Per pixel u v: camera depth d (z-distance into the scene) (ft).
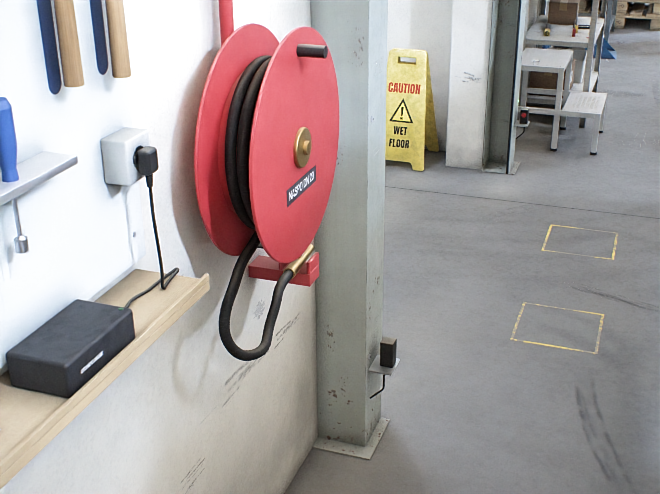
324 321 8.365
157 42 5.080
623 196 14.806
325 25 7.223
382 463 8.582
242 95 5.404
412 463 8.578
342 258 8.029
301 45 5.512
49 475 4.650
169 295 4.873
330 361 8.523
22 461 3.629
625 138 17.602
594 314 11.195
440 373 10.003
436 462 8.588
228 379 6.662
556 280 12.053
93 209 4.562
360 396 8.566
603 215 14.080
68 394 3.965
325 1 7.144
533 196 14.841
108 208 4.690
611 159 16.482
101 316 4.293
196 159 5.232
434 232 13.537
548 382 9.820
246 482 7.285
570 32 18.495
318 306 8.321
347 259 8.016
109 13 4.292
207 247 6.034
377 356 8.717
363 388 8.516
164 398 5.741
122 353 4.256
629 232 13.475
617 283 11.957
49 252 4.263
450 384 9.801
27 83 3.949
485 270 12.347
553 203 14.553
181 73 5.386
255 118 5.096
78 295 4.538
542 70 16.415
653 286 11.870
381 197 8.130
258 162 5.199
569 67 17.626
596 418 9.210
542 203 14.557
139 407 5.450
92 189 4.529
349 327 8.296
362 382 8.493
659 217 13.988
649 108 19.493
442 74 16.436
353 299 8.161
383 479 8.369
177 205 5.560
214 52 5.751
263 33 5.866
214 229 5.570
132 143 4.550
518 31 14.773
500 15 15.271
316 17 7.222
